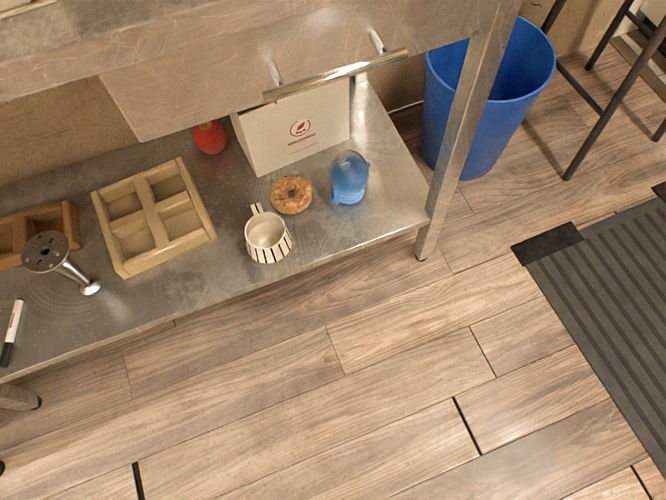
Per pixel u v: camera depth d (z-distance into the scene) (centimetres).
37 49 37.3
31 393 105.7
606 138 135.4
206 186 105.9
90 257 99.3
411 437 103.5
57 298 95.6
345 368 110.2
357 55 51.3
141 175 102.6
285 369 110.6
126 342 114.5
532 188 129.2
